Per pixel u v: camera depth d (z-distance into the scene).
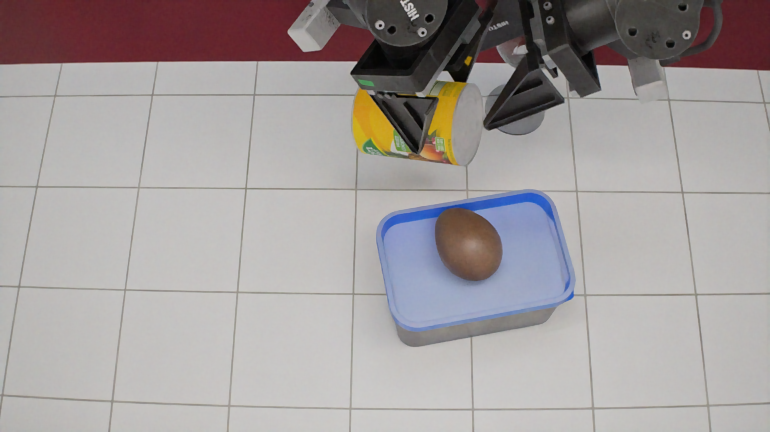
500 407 0.919
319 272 0.984
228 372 0.935
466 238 0.856
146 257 0.991
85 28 1.129
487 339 0.951
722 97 1.080
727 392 0.923
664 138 1.055
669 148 1.049
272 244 0.998
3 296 0.970
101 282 0.978
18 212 1.015
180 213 1.014
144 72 1.096
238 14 1.136
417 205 1.018
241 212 1.015
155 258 0.991
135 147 1.051
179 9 1.140
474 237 0.855
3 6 1.147
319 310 0.965
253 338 0.952
